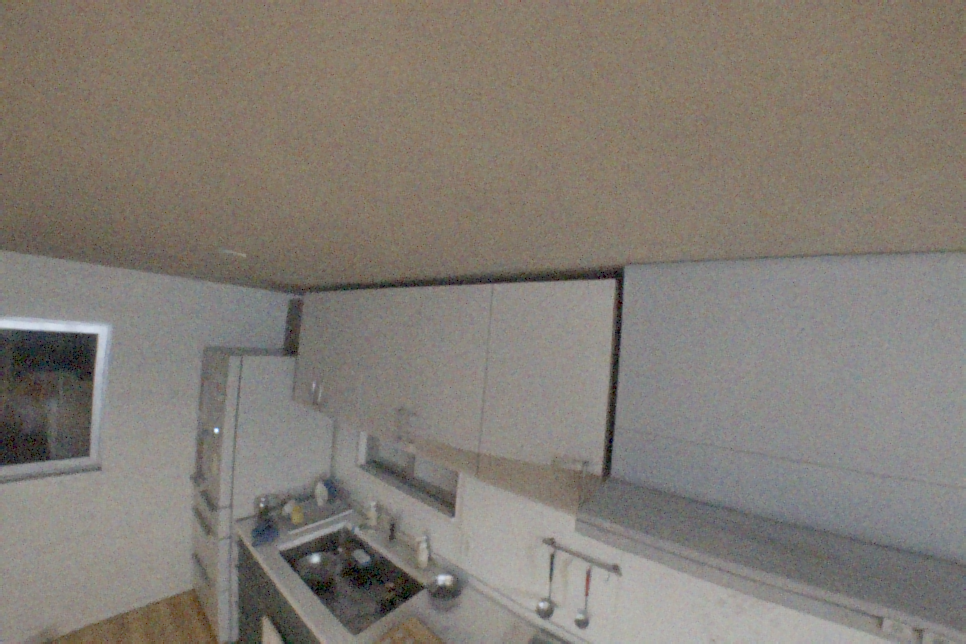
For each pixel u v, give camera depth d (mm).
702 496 740
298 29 244
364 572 1754
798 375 659
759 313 712
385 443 2141
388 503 1918
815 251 639
